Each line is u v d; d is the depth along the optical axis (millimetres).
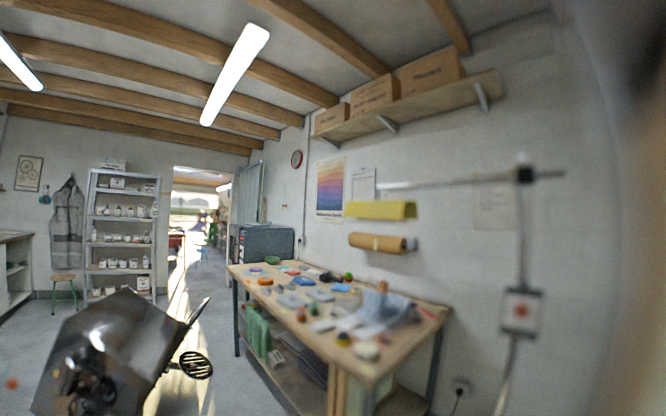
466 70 1075
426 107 1143
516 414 655
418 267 1215
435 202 1183
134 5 776
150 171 2602
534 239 785
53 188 1705
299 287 1337
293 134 2538
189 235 8782
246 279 1401
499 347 809
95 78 1306
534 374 660
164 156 2742
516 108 876
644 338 55
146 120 2124
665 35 58
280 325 1884
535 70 796
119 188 2153
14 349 710
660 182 57
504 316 496
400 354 649
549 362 629
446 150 1157
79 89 1266
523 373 696
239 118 2424
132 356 646
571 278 644
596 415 65
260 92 1859
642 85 71
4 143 1243
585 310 576
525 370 694
